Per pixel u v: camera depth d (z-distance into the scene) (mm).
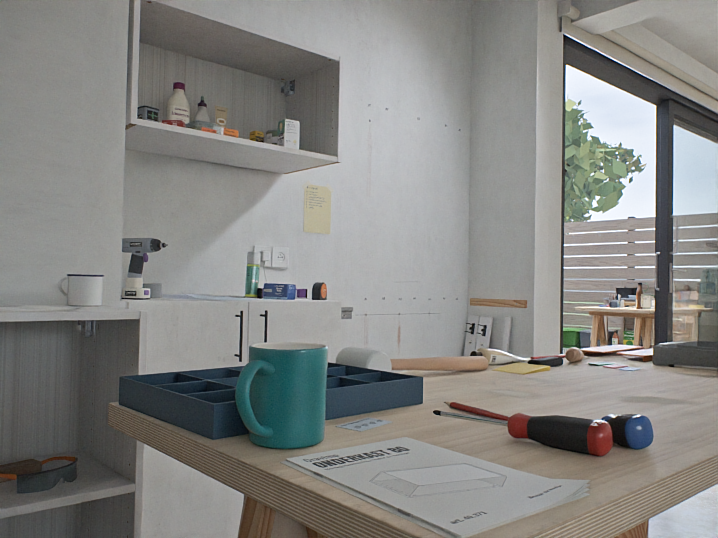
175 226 2324
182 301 1930
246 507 861
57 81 1664
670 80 4164
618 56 3689
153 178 2270
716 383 1085
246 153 2228
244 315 2056
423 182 3212
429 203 3241
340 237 2846
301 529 932
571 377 1124
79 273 1698
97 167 1731
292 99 2584
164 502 1871
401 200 3106
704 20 3830
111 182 1756
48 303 1646
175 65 2299
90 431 1606
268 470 530
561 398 906
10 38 1591
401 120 3110
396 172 3084
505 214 3271
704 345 1502
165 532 1873
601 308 4844
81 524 1636
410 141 3151
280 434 593
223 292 2453
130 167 2215
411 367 1079
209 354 1972
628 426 619
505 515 429
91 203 1720
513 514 431
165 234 2298
